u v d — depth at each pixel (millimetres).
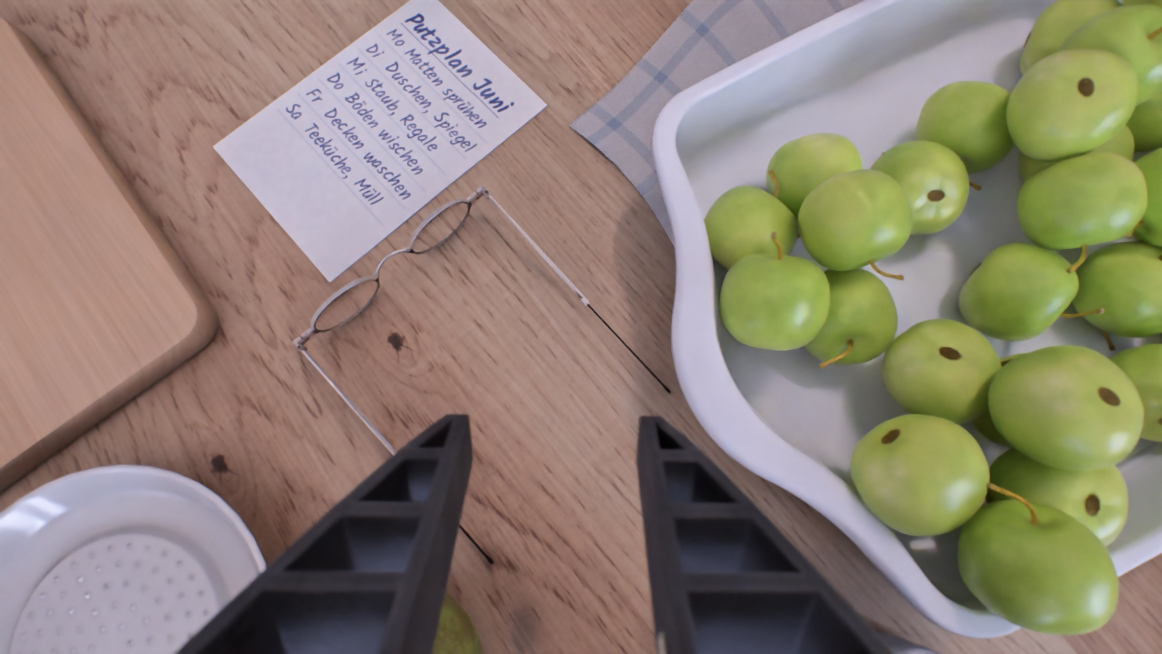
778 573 91
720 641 95
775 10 333
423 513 101
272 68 329
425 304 295
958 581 236
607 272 298
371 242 303
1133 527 220
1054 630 183
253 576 254
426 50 330
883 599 260
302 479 276
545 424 281
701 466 114
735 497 106
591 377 286
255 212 309
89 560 255
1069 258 285
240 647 85
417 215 307
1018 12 310
